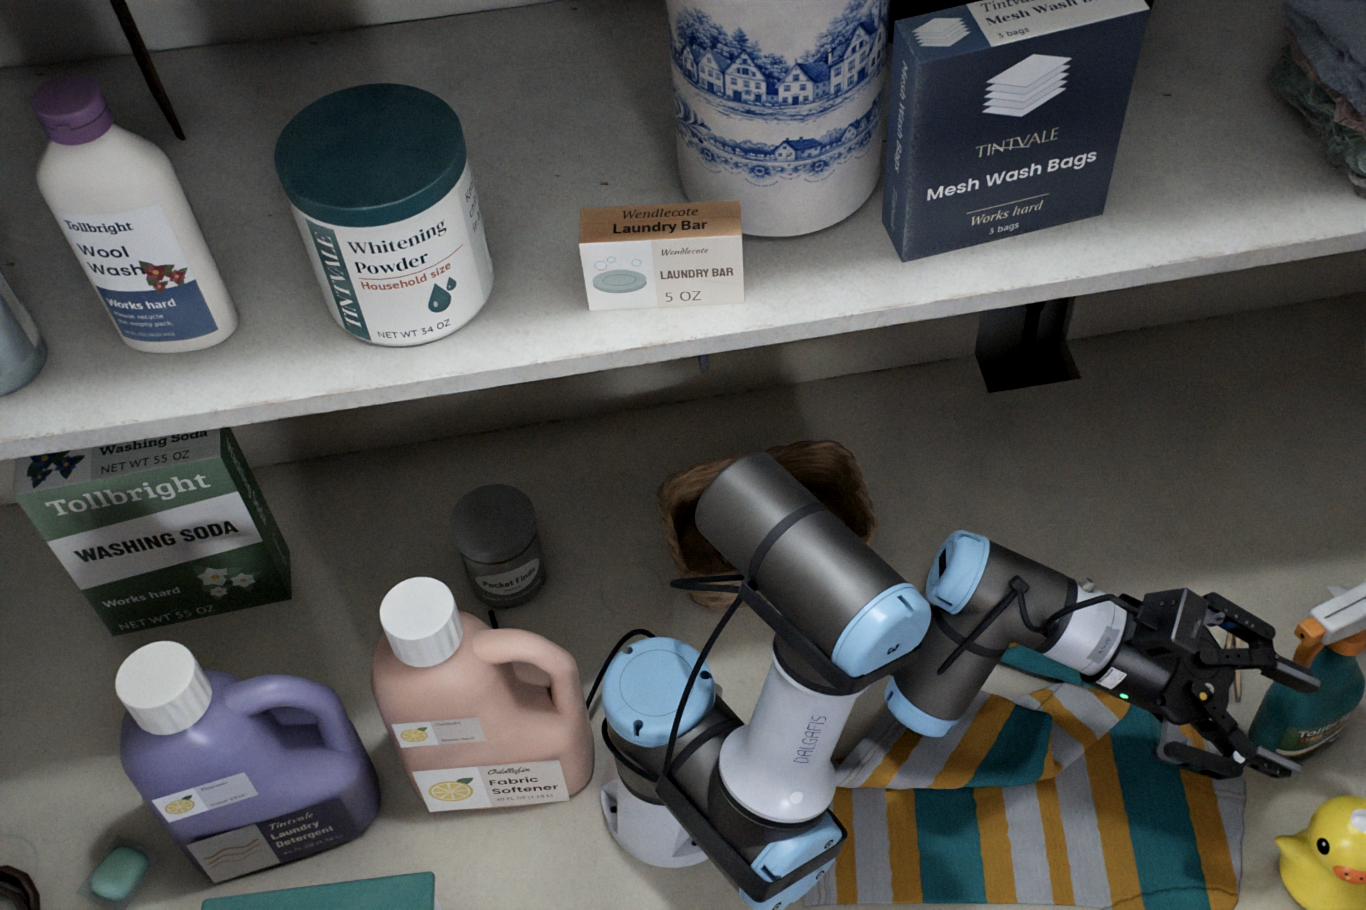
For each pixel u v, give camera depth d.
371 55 1.246
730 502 1.037
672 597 1.479
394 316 1.020
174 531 1.385
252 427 1.558
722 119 1.013
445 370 1.032
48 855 1.354
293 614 1.491
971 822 1.320
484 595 1.466
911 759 1.342
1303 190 1.091
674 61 1.023
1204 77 1.171
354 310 1.024
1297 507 1.507
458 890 1.310
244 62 1.247
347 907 1.186
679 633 1.454
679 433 1.605
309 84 1.226
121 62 1.253
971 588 1.127
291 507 1.572
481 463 1.594
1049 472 1.548
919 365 1.645
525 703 1.281
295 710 1.297
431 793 1.316
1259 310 1.666
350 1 1.252
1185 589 1.082
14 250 1.124
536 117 1.189
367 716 1.418
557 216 1.120
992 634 1.143
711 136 1.031
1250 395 1.595
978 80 0.960
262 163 1.171
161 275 0.994
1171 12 1.221
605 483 1.569
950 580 1.129
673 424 1.613
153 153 0.946
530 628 1.466
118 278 0.994
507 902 1.301
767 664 1.428
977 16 0.961
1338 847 1.193
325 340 1.055
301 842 1.309
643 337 1.041
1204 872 1.286
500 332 1.051
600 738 1.390
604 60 1.227
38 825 1.372
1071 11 0.958
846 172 1.055
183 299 1.014
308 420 1.563
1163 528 1.499
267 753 1.225
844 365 1.628
